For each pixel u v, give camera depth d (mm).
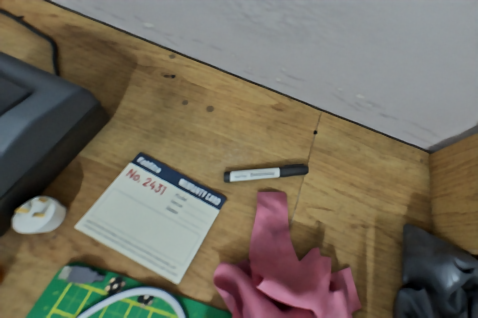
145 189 383
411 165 531
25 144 289
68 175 369
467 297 371
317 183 459
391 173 509
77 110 341
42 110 297
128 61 490
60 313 295
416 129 525
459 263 365
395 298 394
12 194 302
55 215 319
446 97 431
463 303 355
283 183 443
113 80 462
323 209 437
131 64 489
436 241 413
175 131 443
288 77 508
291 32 413
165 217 371
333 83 484
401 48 378
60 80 335
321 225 423
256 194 422
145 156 407
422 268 385
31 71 327
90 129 382
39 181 332
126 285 322
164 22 481
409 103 468
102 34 507
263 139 477
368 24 361
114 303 311
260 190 427
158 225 363
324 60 442
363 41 387
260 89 535
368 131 549
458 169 463
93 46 488
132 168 393
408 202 485
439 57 372
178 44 523
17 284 300
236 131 472
